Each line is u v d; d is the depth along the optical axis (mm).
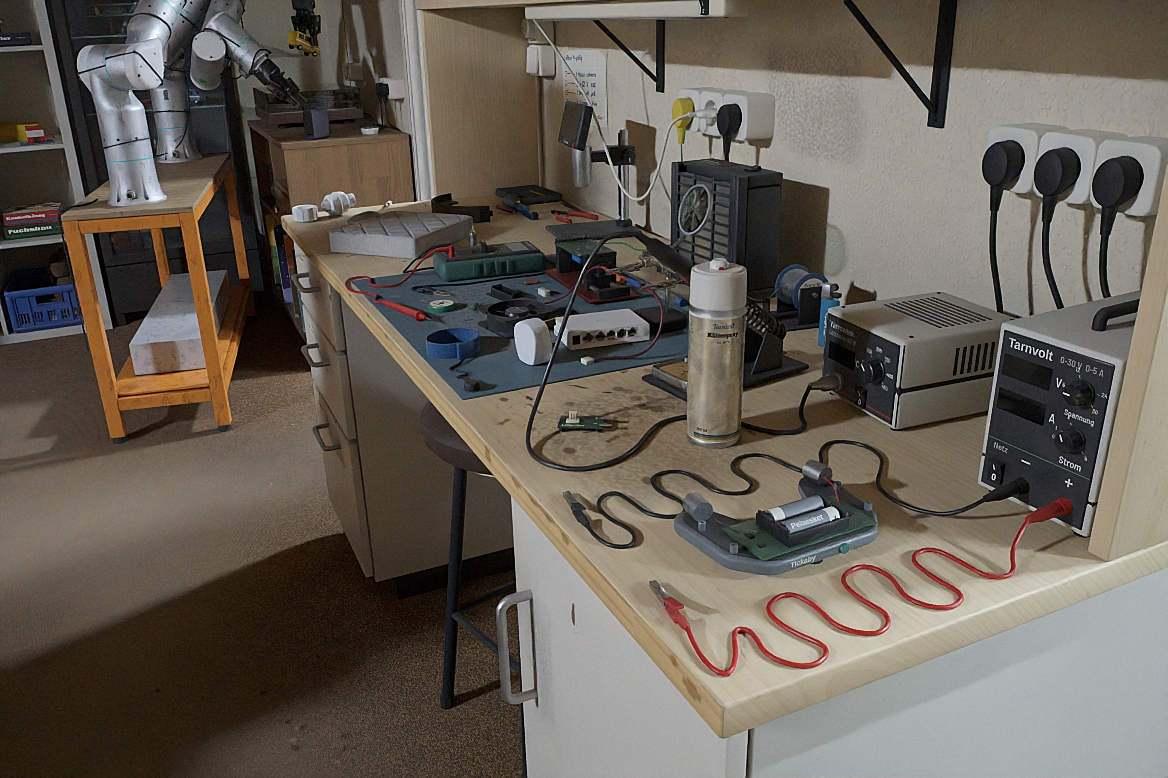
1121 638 760
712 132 1454
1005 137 965
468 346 1120
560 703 893
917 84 1125
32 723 1651
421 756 1564
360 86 3756
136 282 3796
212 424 2877
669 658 611
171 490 2475
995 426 764
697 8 1062
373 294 1383
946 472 828
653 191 1756
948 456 858
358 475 1832
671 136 1662
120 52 2465
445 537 1961
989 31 1017
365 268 1551
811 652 602
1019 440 746
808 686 584
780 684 574
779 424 933
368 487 1847
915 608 642
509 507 2003
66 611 1970
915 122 1139
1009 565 688
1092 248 952
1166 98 854
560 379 1054
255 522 2308
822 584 672
